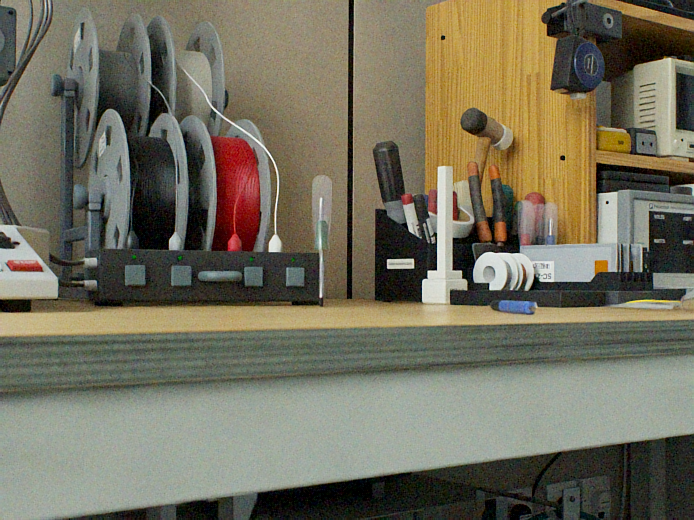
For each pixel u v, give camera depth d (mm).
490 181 1486
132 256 1028
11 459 457
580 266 1283
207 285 1061
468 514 1885
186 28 1554
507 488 1933
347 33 1734
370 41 1763
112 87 1287
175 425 505
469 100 1663
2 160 1386
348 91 1737
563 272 1302
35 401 464
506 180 1596
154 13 1523
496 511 1586
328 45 1711
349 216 1734
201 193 1159
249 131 1204
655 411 729
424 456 600
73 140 1306
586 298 1110
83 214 1453
